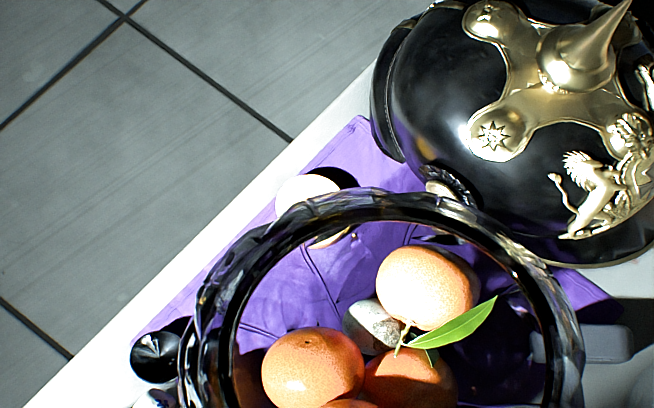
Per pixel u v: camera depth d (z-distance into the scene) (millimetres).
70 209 1552
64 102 1604
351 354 616
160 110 1609
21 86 1609
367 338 639
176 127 1601
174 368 679
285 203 726
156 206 1560
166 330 707
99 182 1567
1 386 1465
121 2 1664
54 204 1553
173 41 1648
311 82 1638
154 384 679
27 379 1470
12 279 1514
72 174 1569
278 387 607
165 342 684
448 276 602
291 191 729
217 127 1605
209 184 1576
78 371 696
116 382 695
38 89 1611
